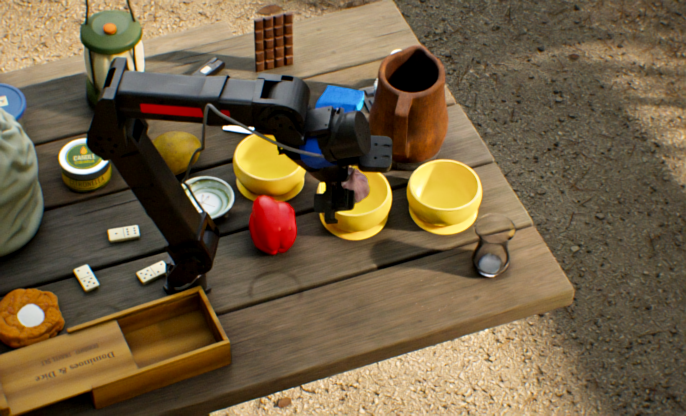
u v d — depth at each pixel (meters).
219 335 2.323
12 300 2.374
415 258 2.498
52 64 3.249
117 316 2.334
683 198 3.620
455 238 2.518
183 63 2.794
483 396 3.229
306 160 2.141
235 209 2.554
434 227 2.531
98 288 2.436
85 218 2.536
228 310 2.416
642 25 4.037
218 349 2.303
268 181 2.520
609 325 3.361
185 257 2.324
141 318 2.360
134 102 2.115
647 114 3.810
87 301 2.418
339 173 2.221
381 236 2.518
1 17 4.024
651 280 3.449
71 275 2.459
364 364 2.380
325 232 2.523
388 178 2.607
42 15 4.031
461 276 2.463
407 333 2.384
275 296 2.435
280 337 2.375
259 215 2.454
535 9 4.074
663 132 3.768
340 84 2.762
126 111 2.130
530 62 3.933
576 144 3.736
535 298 2.435
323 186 2.543
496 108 3.817
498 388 3.243
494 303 2.427
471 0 4.096
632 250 3.509
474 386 3.246
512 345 3.321
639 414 3.200
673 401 3.227
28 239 2.474
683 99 3.848
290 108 2.079
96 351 2.294
